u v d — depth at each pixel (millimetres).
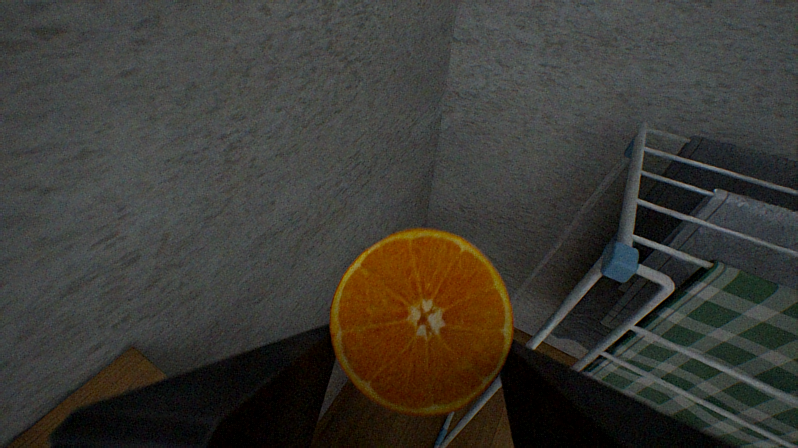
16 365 246
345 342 125
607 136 644
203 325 395
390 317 128
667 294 298
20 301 233
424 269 132
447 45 670
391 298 129
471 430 992
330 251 593
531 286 1008
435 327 127
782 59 470
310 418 109
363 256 133
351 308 128
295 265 513
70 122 217
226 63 291
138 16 225
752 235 375
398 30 499
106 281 277
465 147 824
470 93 732
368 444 952
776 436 337
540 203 813
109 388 291
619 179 683
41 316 247
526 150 747
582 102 630
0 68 183
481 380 122
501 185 838
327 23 372
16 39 184
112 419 54
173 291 339
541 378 95
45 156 213
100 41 214
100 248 263
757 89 500
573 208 776
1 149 196
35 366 257
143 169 267
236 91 310
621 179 680
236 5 278
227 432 58
